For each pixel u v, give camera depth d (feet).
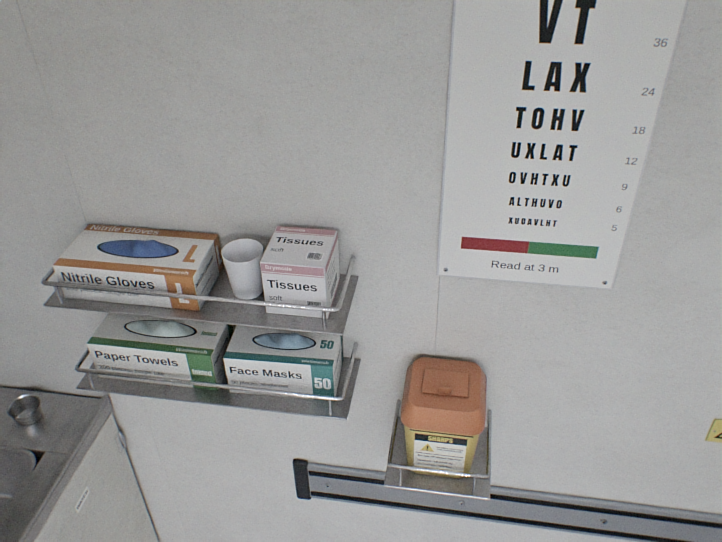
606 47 2.815
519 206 3.332
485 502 4.764
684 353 3.729
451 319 3.864
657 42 2.770
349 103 3.177
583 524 4.727
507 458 4.507
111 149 3.558
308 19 2.972
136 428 5.006
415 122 3.178
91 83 3.343
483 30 2.858
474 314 3.814
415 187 3.387
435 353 4.044
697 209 3.202
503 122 3.086
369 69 3.062
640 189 3.190
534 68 2.917
